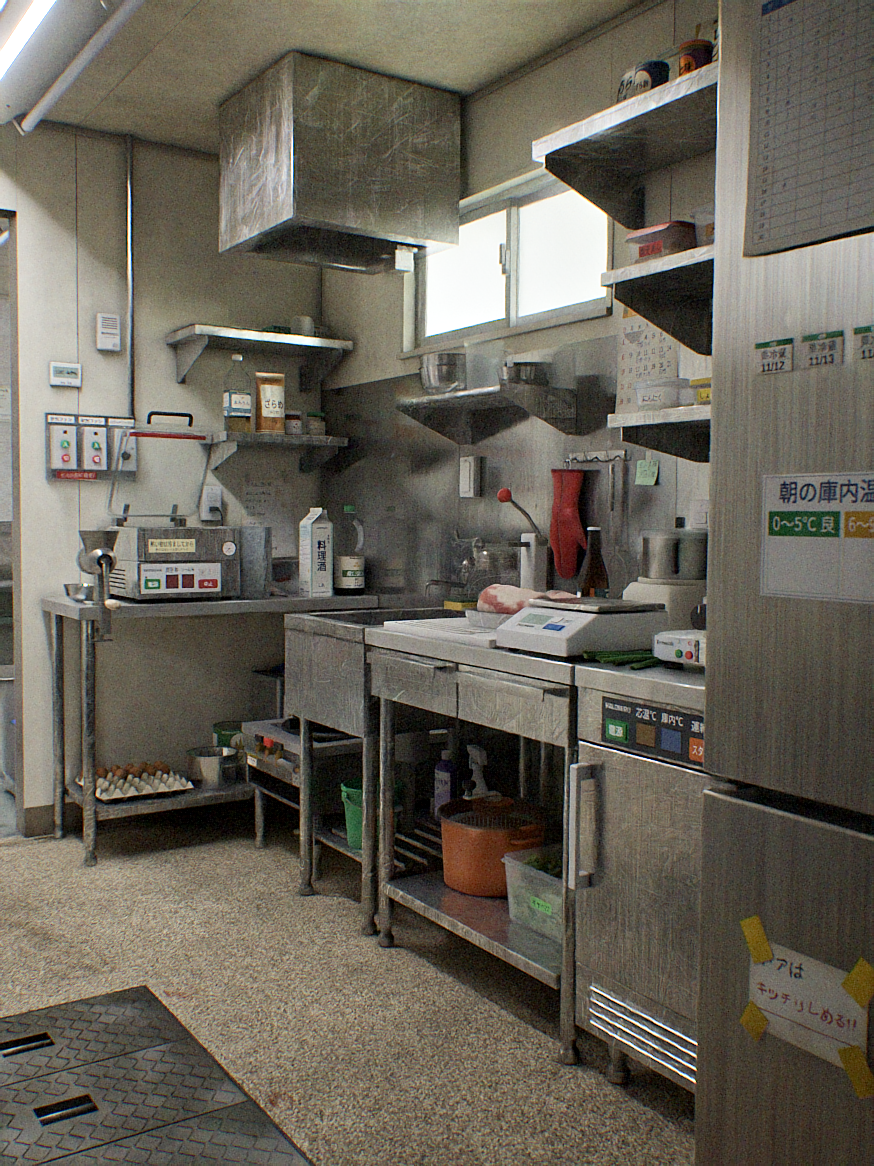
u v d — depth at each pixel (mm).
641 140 2515
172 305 3889
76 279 3704
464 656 2410
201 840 3694
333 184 3136
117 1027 2342
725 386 1244
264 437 3836
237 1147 1902
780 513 1184
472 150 3374
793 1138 1191
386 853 2777
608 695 2042
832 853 1141
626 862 2012
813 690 1155
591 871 2093
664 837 1931
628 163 2679
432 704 2539
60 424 3688
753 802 1231
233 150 3390
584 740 2120
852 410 1108
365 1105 2040
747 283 1214
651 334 2761
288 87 3070
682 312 2555
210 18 2861
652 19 2734
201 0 2762
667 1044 1947
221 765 3685
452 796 3297
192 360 3780
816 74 1131
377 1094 2079
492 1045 2277
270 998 2489
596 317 2913
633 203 2787
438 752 3485
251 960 2701
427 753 3117
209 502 3971
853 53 1095
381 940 2790
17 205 3589
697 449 2605
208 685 4038
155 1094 2073
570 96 2994
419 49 3039
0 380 6514
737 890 1247
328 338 4085
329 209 3133
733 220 1229
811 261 1144
